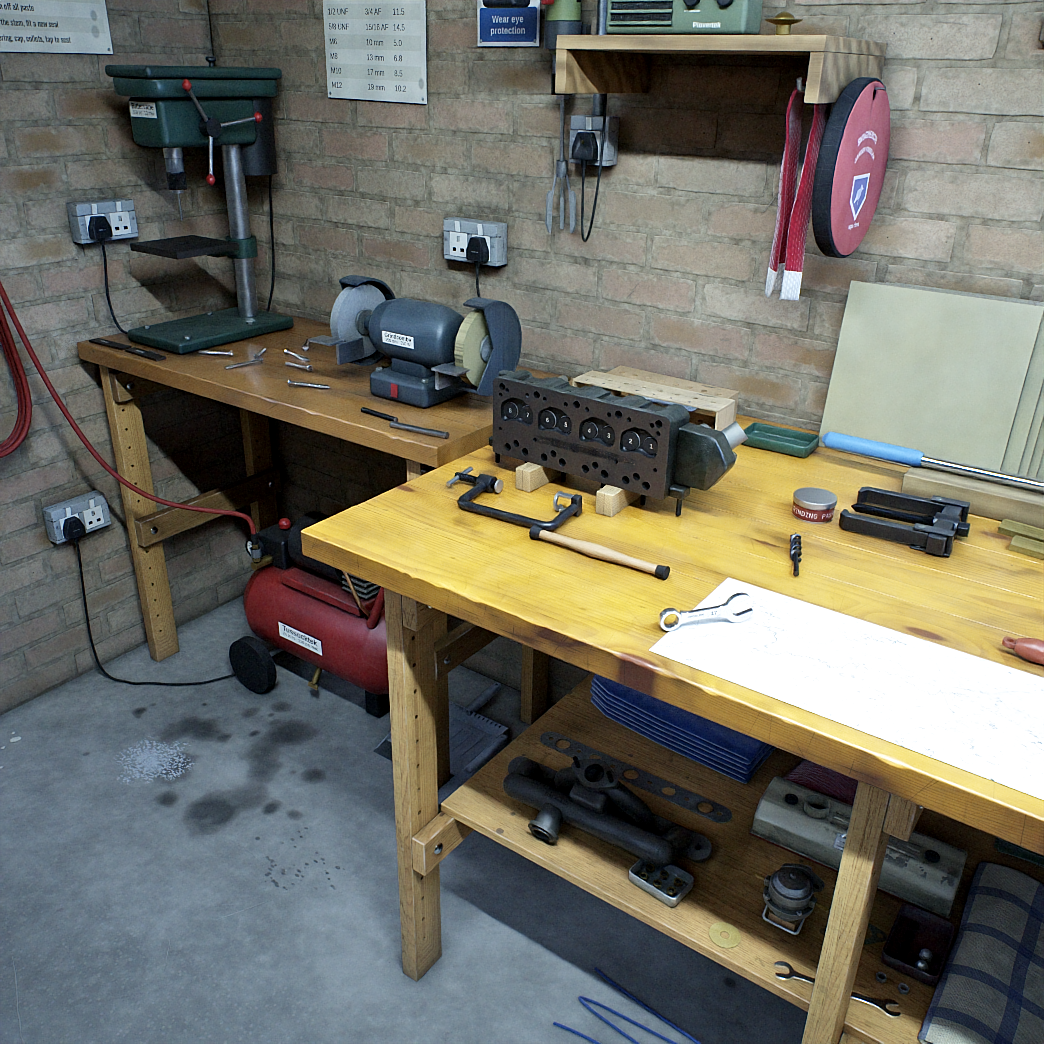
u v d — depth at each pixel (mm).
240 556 2870
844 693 1019
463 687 2509
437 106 2026
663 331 1896
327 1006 1651
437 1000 1666
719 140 1702
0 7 1935
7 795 2105
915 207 1552
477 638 1998
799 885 1344
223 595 2853
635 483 1401
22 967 1708
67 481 2340
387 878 1914
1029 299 1502
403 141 2109
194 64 2323
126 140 2234
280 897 1864
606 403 1383
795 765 1684
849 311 1622
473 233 2033
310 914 1828
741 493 1504
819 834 1485
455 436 1708
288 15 2179
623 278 1908
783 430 1722
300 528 2302
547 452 1478
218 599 2841
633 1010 1656
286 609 2345
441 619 1919
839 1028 1205
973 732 963
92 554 2452
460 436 1709
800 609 1178
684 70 1695
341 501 2663
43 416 2245
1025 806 868
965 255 1534
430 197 2121
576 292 1982
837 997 1138
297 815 2069
